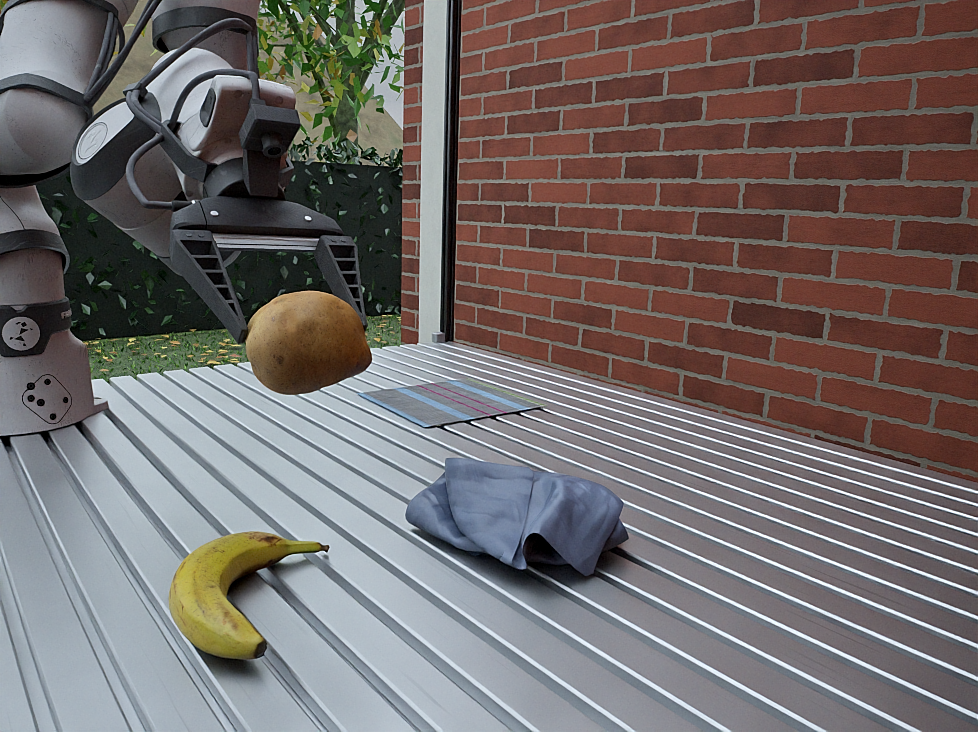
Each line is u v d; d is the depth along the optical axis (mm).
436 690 390
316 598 478
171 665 400
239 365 1151
